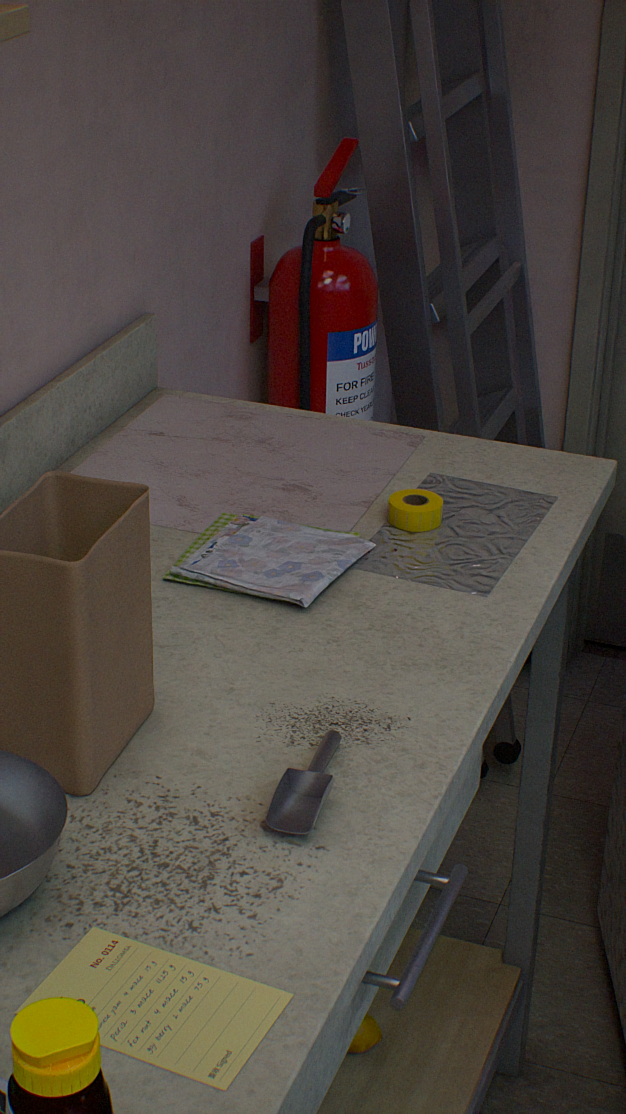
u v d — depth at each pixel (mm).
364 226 2734
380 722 1396
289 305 2243
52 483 1339
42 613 1229
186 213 2065
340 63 2490
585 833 2709
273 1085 1034
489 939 2477
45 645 1241
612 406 3011
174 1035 1069
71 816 1271
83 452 1859
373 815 1282
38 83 1672
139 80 1880
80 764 1278
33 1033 827
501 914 2528
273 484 1794
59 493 1343
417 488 1795
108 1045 1060
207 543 1656
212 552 1635
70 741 1271
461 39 2684
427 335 2482
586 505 1768
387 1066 1991
